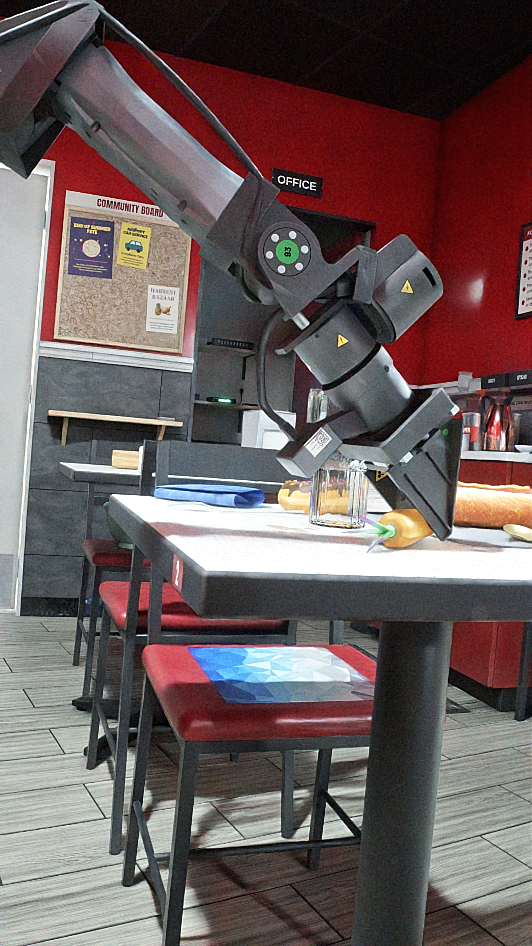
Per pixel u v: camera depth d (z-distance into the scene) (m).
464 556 0.566
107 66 0.539
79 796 1.690
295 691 1.074
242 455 1.415
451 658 2.734
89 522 2.665
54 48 0.514
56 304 3.381
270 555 0.483
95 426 3.477
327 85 3.700
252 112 3.654
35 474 3.400
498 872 1.494
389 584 0.435
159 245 3.519
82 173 3.410
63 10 0.510
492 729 2.365
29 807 1.615
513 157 3.338
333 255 4.277
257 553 0.488
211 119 0.537
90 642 2.320
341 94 3.782
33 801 1.645
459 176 3.771
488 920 1.323
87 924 1.226
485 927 1.301
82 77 0.535
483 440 2.754
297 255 0.562
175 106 3.533
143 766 1.321
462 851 1.572
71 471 1.841
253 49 3.417
